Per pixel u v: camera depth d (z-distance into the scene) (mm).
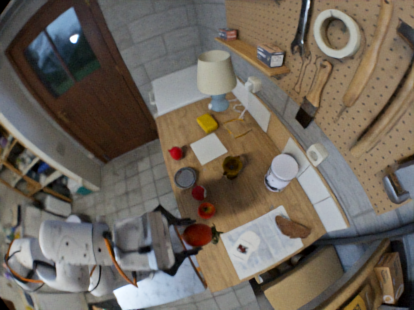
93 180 1615
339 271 400
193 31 1061
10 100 405
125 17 726
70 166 1248
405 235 125
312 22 231
